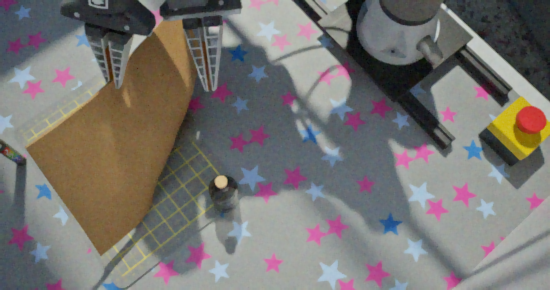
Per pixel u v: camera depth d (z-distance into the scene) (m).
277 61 0.846
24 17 0.864
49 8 0.871
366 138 0.803
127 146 0.665
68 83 0.823
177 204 0.756
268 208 0.760
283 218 0.755
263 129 0.804
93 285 0.716
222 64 0.842
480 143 0.804
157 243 0.735
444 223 0.759
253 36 0.862
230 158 0.786
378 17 0.771
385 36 0.779
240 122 0.807
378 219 0.758
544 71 1.889
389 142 0.801
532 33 1.935
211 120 0.807
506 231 0.757
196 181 0.769
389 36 0.775
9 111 0.804
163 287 0.717
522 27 1.953
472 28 1.946
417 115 0.797
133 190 0.692
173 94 0.720
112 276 0.718
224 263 0.731
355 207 0.764
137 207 0.713
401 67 0.818
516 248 0.646
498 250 0.715
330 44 0.860
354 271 0.731
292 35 0.864
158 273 0.724
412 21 0.741
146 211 0.740
